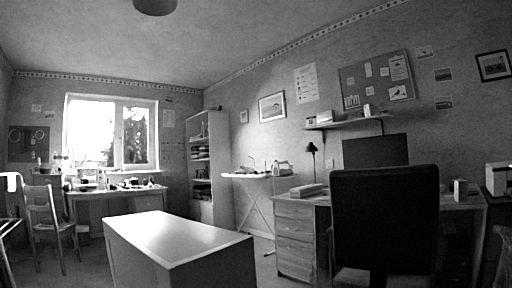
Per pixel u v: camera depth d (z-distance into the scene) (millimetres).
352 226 787
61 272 1411
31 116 2103
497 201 749
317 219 1523
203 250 638
